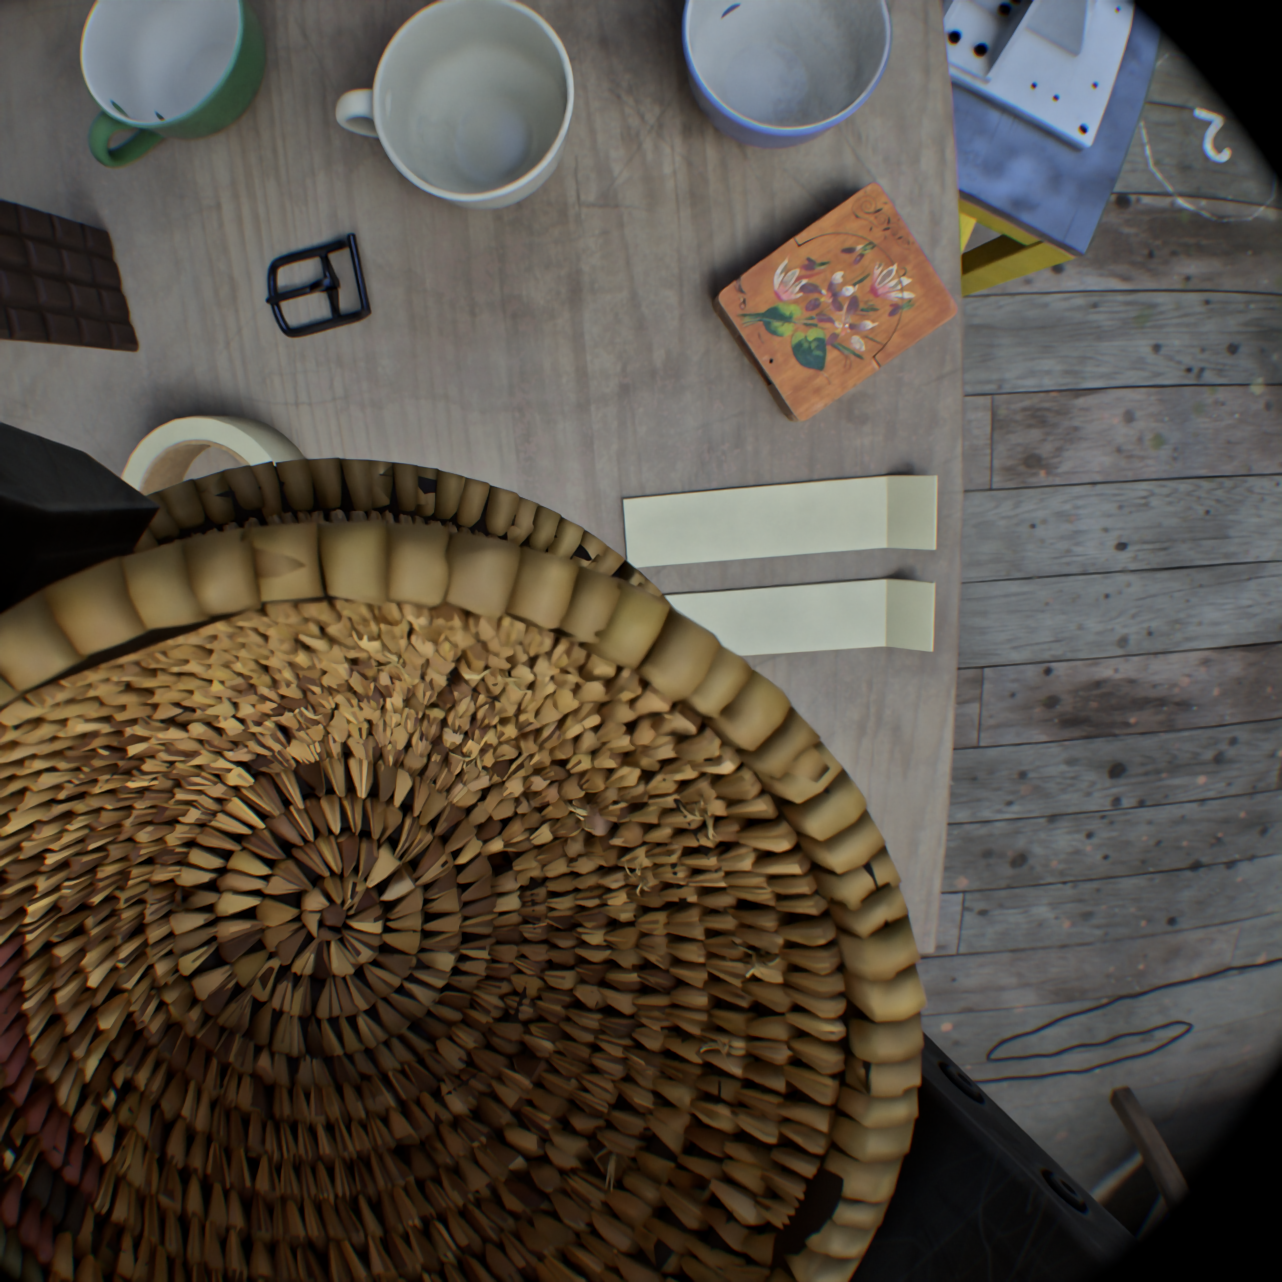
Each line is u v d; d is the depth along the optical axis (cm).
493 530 9.8
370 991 9.1
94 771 6.3
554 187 35.7
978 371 104.3
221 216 37.6
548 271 36.8
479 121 34.5
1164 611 110.4
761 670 41.4
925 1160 5.9
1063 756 118.6
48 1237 5.4
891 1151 5.2
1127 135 54.8
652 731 5.9
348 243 36.1
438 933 9.5
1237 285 95.8
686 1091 7.0
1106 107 54.4
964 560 111.8
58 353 40.4
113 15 30.5
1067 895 125.4
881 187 32.3
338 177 36.5
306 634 5.5
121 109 31.5
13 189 38.0
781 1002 6.2
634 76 33.9
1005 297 101.0
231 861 8.7
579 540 9.9
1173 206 94.2
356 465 9.2
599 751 7.0
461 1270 6.9
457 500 9.6
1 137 37.2
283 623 5.2
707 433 38.2
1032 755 119.1
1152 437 103.6
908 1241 5.6
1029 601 112.4
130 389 40.6
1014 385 104.2
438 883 9.4
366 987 9.1
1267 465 102.2
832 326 34.2
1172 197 93.9
